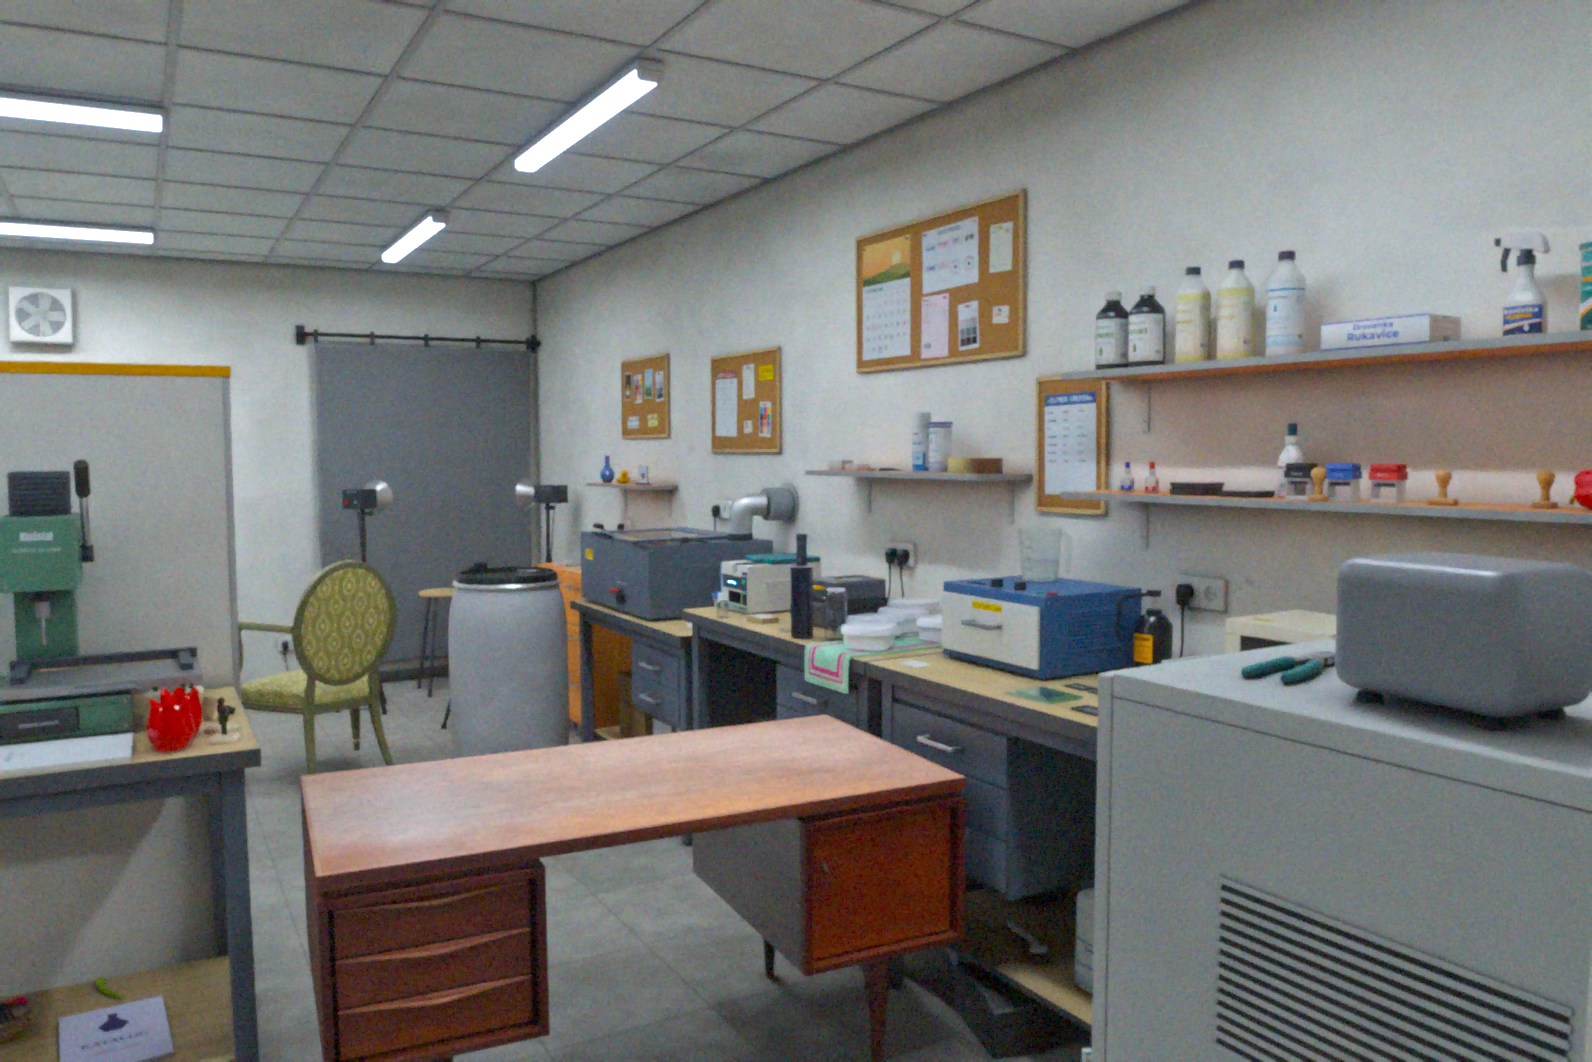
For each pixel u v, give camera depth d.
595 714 5.577
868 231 4.201
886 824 2.564
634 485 5.756
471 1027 2.174
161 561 2.794
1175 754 1.075
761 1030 2.862
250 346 6.752
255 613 6.841
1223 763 1.026
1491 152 2.265
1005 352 3.548
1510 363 2.251
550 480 7.479
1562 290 2.160
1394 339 2.288
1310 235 2.631
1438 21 2.345
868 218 4.197
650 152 4.342
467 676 4.647
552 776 2.641
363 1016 2.084
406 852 2.136
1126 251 3.123
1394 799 0.884
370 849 2.152
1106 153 3.172
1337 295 2.578
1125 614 2.926
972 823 2.749
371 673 5.140
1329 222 2.587
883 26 3.051
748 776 2.637
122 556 2.749
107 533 2.730
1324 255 2.602
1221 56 2.824
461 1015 2.164
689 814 2.362
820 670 3.252
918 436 3.754
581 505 6.980
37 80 3.379
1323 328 2.424
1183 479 2.983
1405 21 2.407
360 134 4.044
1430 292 2.389
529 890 2.255
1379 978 0.898
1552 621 0.879
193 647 2.656
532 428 7.664
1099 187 3.200
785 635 3.521
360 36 3.082
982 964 2.805
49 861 2.698
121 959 2.787
